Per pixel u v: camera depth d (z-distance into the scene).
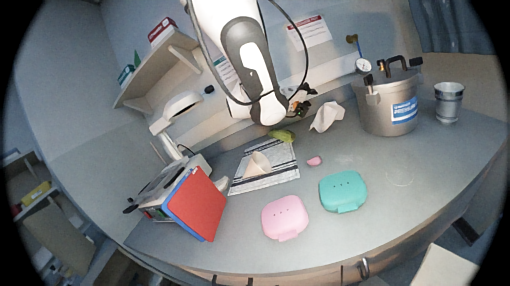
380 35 0.386
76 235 0.206
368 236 0.116
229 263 0.172
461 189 0.056
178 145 0.673
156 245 0.263
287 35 0.467
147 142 0.664
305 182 0.269
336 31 0.427
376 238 0.107
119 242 0.307
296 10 0.409
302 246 0.155
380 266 0.220
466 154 0.069
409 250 0.179
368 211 0.144
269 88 0.225
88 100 0.350
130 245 0.291
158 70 0.494
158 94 0.624
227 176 0.462
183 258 0.205
